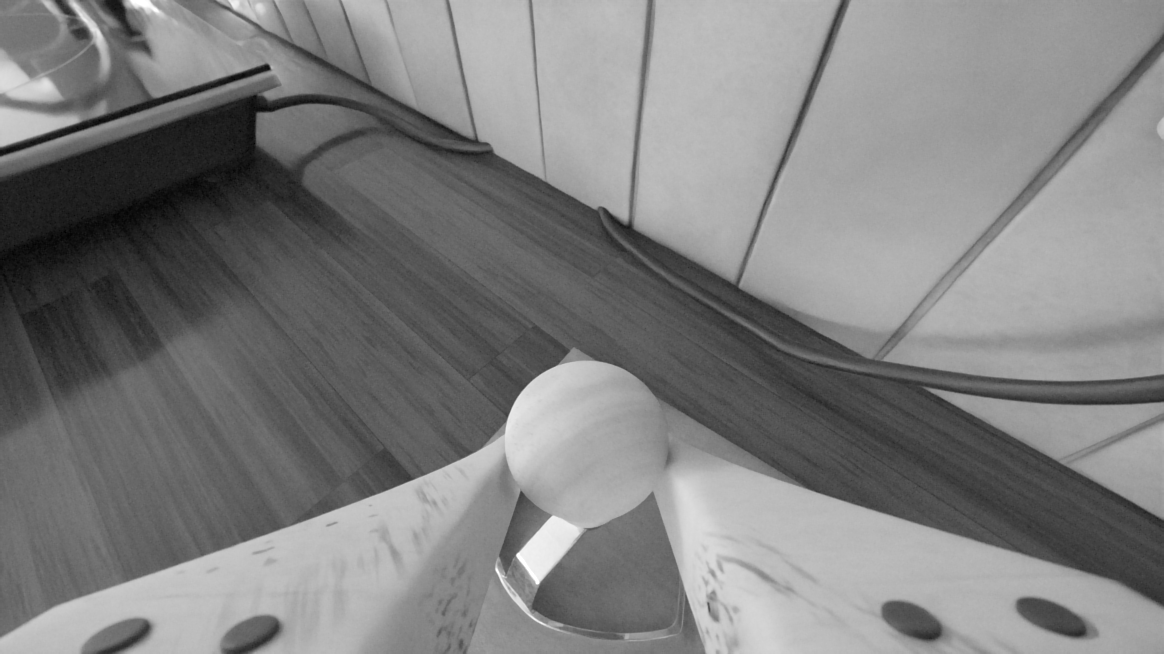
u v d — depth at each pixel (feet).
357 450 0.573
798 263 0.627
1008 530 0.507
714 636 0.185
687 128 0.625
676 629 0.421
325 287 0.753
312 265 0.786
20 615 0.464
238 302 0.733
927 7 0.391
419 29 0.906
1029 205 0.424
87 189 0.753
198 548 0.502
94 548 0.503
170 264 0.791
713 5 0.510
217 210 0.886
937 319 0.546
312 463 0.563
